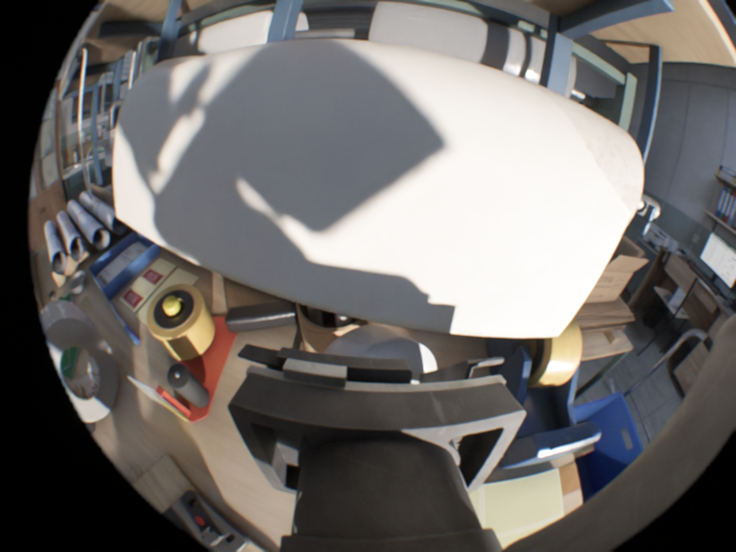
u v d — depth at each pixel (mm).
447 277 114
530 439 136
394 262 110
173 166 86
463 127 90
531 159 95
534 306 127
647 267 1620
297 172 93
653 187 1925
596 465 355
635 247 604
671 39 66
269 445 50
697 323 873
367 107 86
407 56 91
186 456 68
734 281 505
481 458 62
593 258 116
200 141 84
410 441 50
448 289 117
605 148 97
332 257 108
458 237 106
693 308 985
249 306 262
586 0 102
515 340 244
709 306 637
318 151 90
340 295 116
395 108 87
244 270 109
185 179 89
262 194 95
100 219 214
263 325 260
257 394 51
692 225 1260
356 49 89
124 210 90
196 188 91
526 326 134
